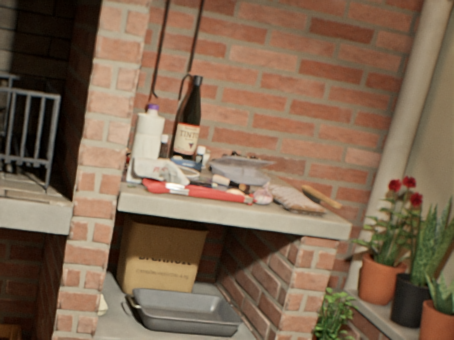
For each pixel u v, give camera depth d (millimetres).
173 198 2047
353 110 2716
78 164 1973
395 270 2524
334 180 2813
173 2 2463
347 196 2848
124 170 2293
